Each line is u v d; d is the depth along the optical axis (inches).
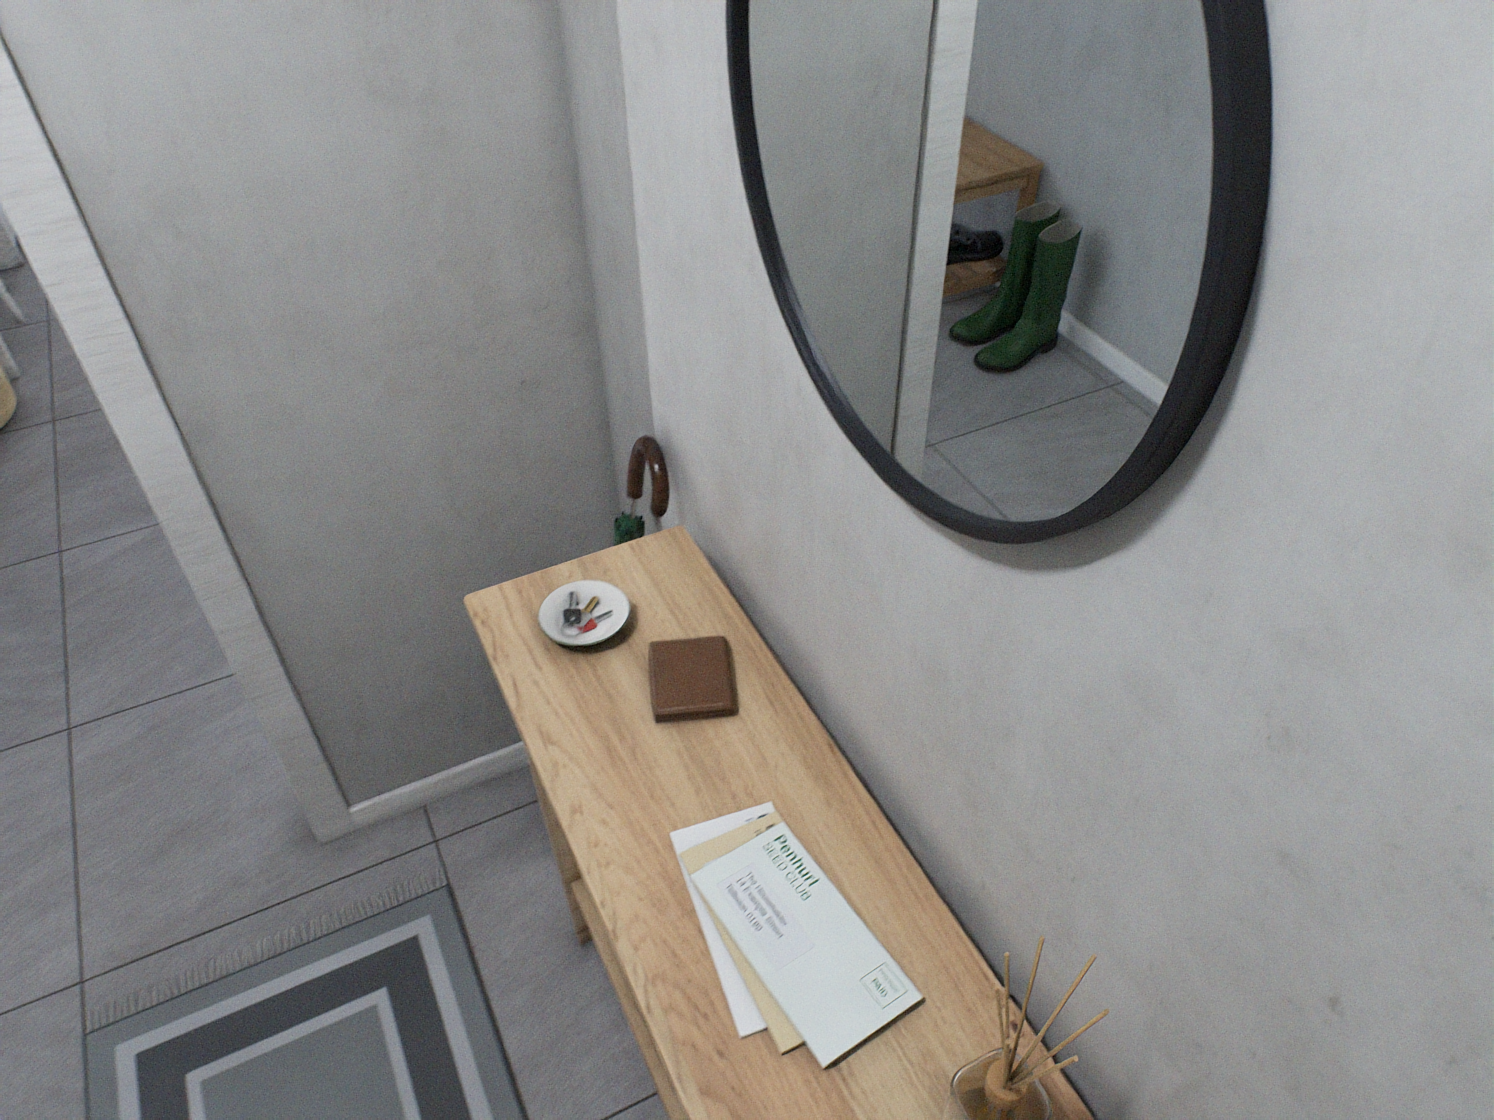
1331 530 20.82
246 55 47.80
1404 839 21.57
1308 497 21.07
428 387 61.66
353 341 58.01
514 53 52.79
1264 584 22.81
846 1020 37.82
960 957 39.86
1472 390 17.46
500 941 74.23
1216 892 27.57
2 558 102.98
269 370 56.90
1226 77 18.63
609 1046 68.97
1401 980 22.82
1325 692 22.23
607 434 69.40
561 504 71.19
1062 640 30.29
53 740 87.16
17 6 43.25
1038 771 33.75
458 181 55.34
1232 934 27.51
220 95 48.29
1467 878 20.50
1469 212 16.62
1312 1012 25.68
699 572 54.90
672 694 48.19
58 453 114.87
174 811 82.14
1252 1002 27.65
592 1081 67.41
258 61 48.15
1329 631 21.64
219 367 55.63
